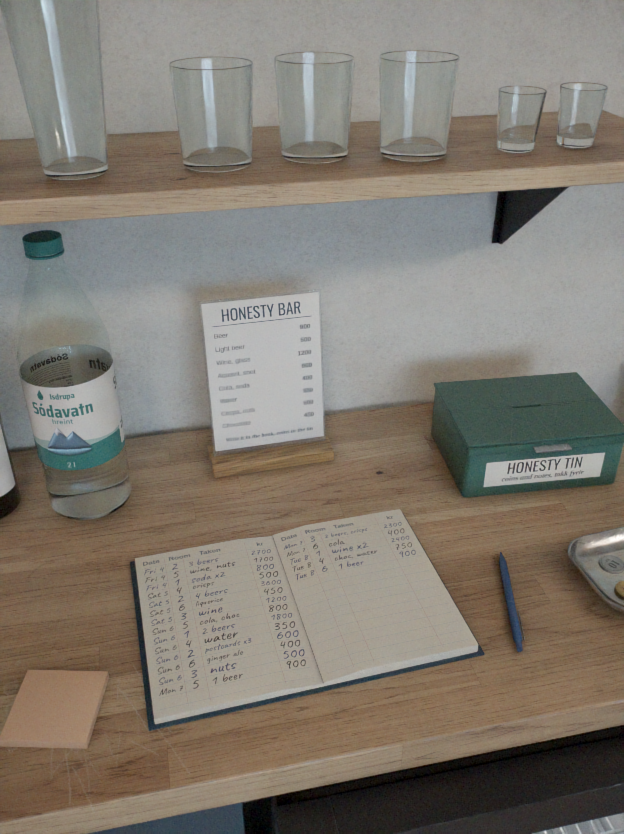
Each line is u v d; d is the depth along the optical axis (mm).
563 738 771
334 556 870
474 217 1047
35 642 785
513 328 1151
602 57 972
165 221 963
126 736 695
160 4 842
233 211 974
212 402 997
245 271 1018
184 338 1049
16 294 971
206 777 662
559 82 977
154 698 717
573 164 780
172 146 846
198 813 710
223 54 880
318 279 1046
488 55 942
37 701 715
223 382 990
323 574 847
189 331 1045
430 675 750
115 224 952
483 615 814
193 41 867
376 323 1099
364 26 896
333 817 688
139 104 889
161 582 842
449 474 1020
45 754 680
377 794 706
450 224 1045
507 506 964
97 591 845
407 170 763
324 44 897
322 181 735
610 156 805
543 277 1117
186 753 681
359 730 699
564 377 1072
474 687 738
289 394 1019
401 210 1020
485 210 1045
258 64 893
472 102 967
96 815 649
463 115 973
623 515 949
